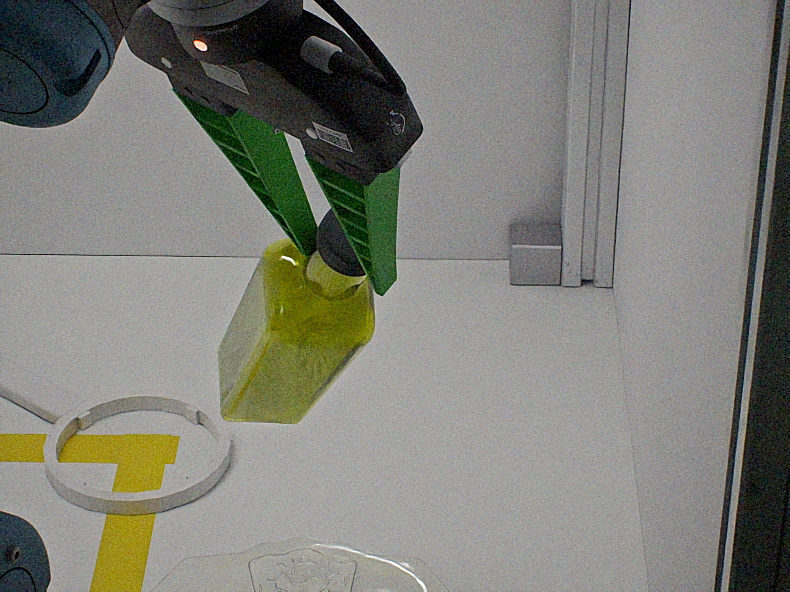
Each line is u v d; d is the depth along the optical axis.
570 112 1.481
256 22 0.770
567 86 1.513
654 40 1.267
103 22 0.635
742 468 0.604
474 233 1.584
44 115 0.649
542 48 1.497
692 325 1.054
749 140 0.862
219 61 0.784
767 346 0.578
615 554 1.290
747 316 0.603
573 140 1.492
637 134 1.373
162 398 1.419
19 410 1.427
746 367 0.596
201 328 1.515
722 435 0.935
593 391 1.444
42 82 0.632
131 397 1.419
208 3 0.748
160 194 1.574
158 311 1.536
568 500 1.338
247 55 0.781
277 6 0.773
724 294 0.934
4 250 1.605
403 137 0.794
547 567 1.280
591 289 1.560
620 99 1.473
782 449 0.598
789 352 0.579
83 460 1.377
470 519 1.321
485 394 1.441
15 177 1.569
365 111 0.783
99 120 1.540
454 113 1.528
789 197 0.552
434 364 1.473
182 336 1.506
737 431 0.625
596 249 1.543
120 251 1.603
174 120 1.538
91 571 1.278
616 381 1.454
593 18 1.439
